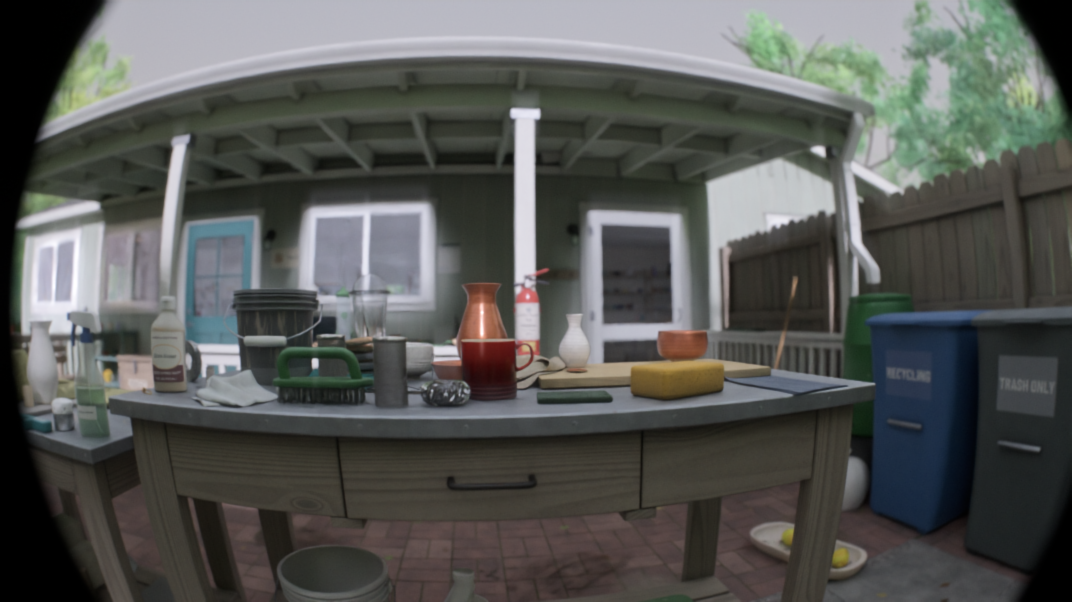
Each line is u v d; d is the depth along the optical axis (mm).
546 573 1753
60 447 499
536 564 1834
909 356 1736
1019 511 1010
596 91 2549
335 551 955
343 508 631
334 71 2130
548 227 4900
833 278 3355
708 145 3895
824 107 2572
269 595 1319
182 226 4234
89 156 1996
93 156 2005
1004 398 1182
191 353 809
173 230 2144
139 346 4104
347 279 10967
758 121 2709
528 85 2490
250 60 1944
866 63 12717
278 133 3302
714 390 778
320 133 3361
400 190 4672
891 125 10290
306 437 626
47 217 3605
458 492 654
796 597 745
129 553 1231
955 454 1503
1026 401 1068
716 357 5144
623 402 733
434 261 4698
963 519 1538
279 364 674
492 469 662
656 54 2282
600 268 4944
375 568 939
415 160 4668
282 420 592
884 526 1751
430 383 708
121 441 627
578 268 4931
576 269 4928
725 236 5201
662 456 707
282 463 618
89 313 606
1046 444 941
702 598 1127
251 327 840
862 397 737
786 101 2528
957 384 1480
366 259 4613
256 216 4397
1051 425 929
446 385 700
